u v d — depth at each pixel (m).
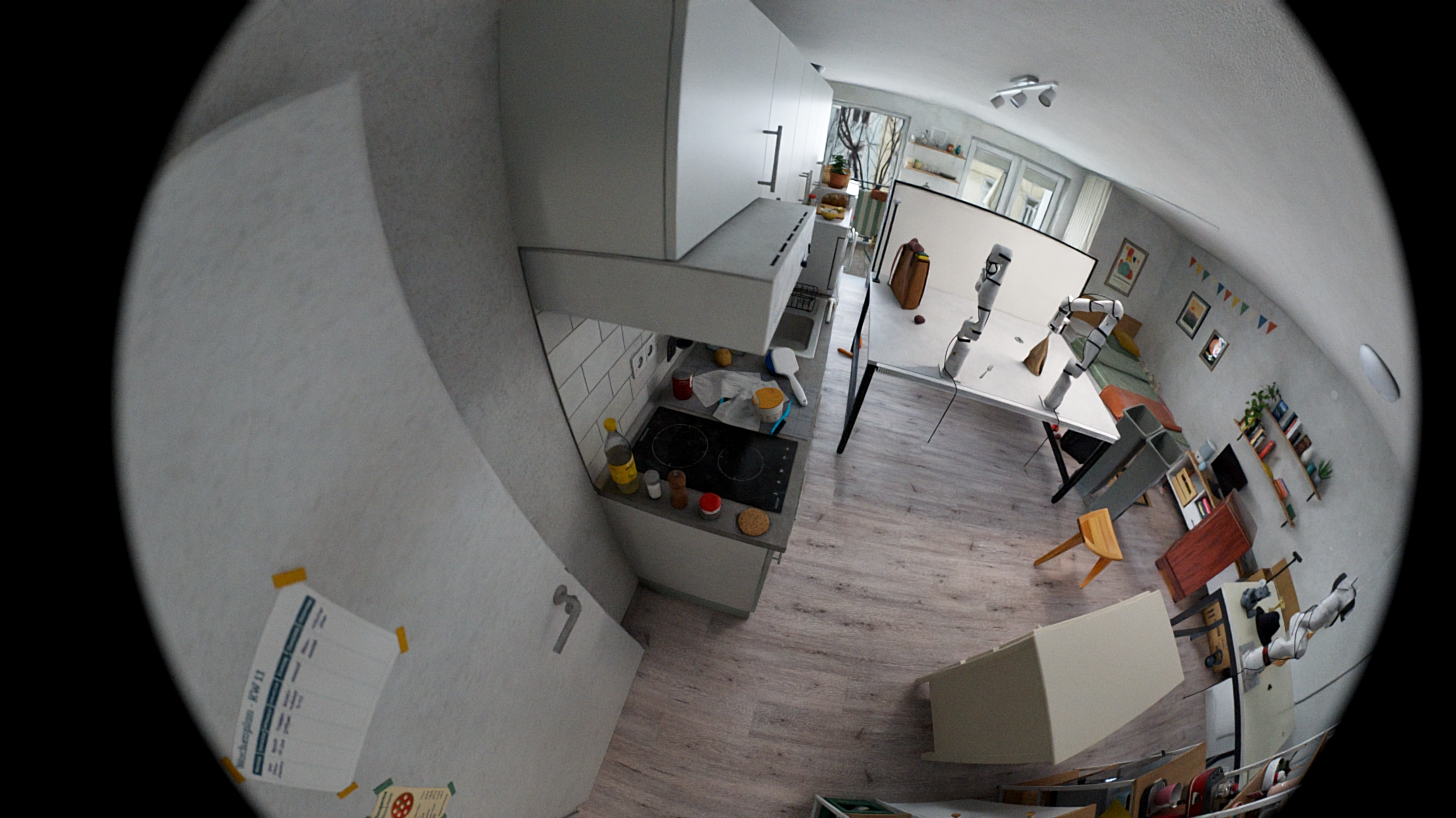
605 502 1.105
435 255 0.378
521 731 0.507
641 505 1.042
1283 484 0.908
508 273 0.545
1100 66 0.462
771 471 1.179
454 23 0.199
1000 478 2.422
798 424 1.346
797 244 0.656
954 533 2.068
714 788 1.002
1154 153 0.819
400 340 0.264
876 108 3.055
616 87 0.347
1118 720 0.530
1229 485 1.554
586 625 0.832
